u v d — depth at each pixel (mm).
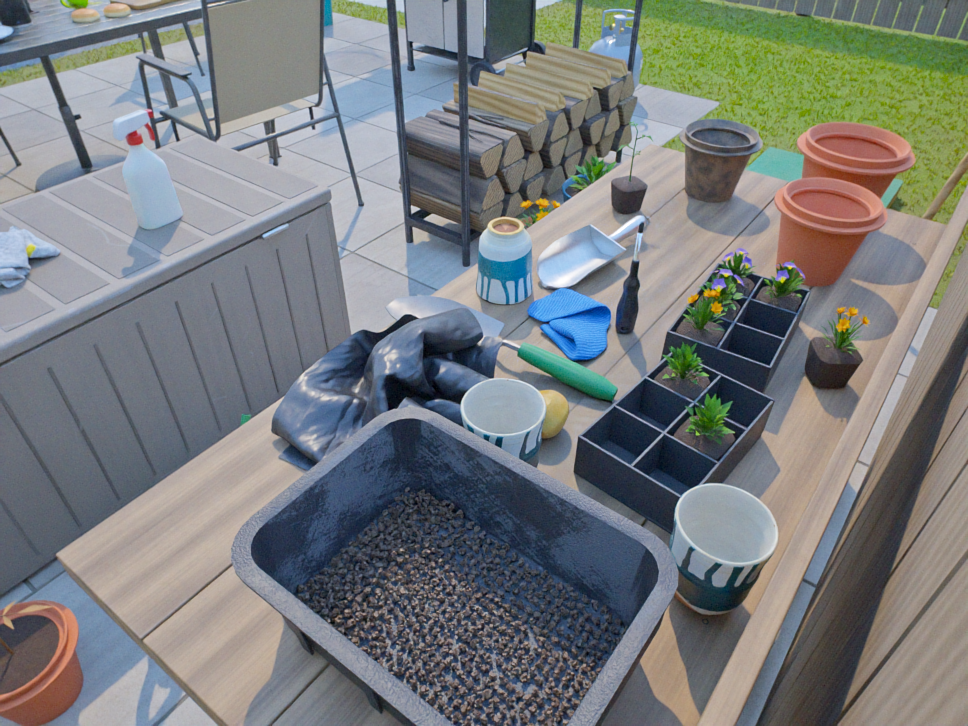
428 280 2582
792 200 997
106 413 1588
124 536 654
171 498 688
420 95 4088
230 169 1938
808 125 3779
